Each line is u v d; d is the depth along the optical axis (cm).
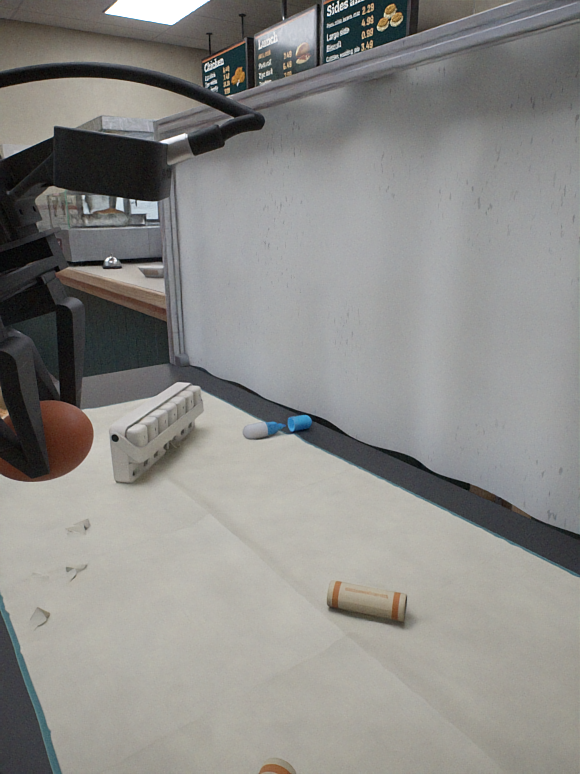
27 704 46.1
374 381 93.1
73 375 33.5
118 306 232.5
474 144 71.3
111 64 28.7
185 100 574.9
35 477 30.2
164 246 141.9
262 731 43.3
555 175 64.0
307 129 96.9
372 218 87.1
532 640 52.1
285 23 428.5
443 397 82.2
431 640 52.3
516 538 68.5
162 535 69.9
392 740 42.5
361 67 78.9
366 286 90.6
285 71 438.3
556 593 58.4
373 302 90.0
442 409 82.7
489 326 75.0
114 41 526.5
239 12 469.5
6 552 66.8
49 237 34.3
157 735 43.1
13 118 496.6
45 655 51.1
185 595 58.9
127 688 47.4
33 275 31.0
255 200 112.5
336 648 51.3
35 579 61.3
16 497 79.9
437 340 81.6
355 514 74.2
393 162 82.3
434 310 81.5
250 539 68.5
